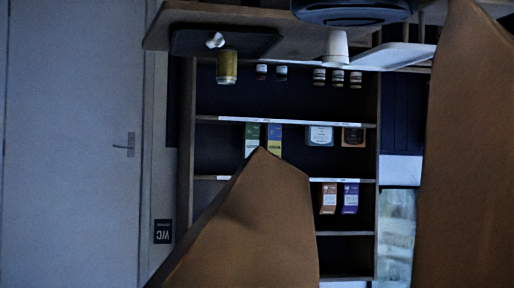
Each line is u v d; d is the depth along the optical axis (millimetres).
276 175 96
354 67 2415
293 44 2033
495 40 53
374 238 3991
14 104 3717
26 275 3718
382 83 4428
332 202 3980
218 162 4049
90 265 3828
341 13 135
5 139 3699
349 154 4327
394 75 4456
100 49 3872
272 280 87
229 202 87
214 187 4037
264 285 86
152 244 3927
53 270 3763
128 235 3900
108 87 3882
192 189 3644
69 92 3812
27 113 3738
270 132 3875
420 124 4511
